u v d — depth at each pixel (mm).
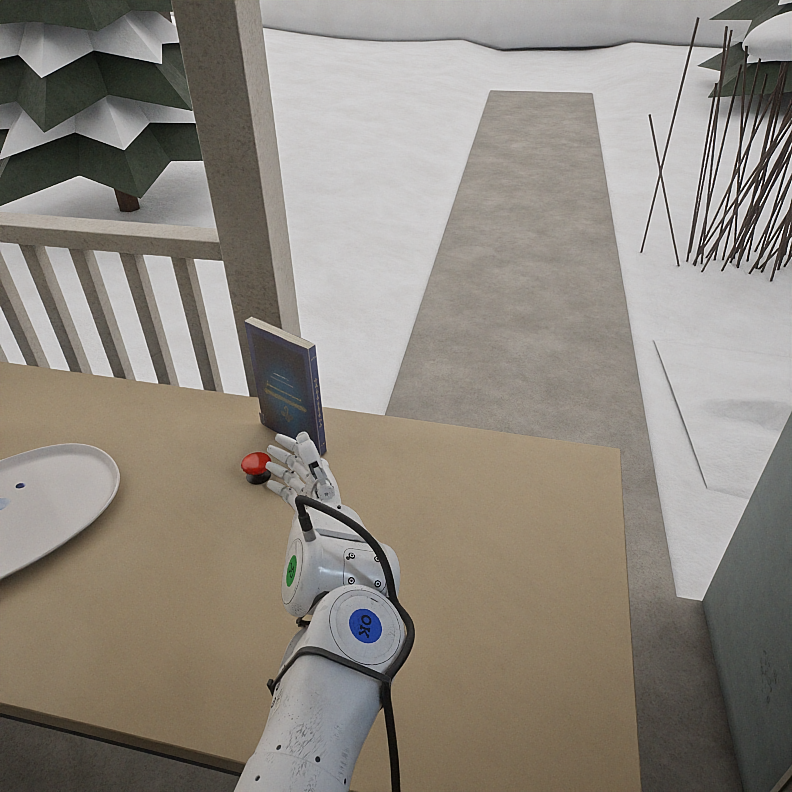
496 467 1053
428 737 721
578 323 3048
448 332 3005
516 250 3673
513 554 915
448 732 725
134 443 1113
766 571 1314
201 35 974
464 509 983
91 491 1015
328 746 471
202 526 965
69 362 1498
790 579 1212
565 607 847
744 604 1404
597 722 732
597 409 2545
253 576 893
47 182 3526
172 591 876
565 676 774
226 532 955
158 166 3671
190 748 717
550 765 697
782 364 2689
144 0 3391
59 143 3558
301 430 1075
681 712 1446
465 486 1020
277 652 804
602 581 878
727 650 1471
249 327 1012
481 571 893
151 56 3412
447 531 950
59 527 959
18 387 1245
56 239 1277
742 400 2500
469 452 1082
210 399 1207
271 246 1174
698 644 1573
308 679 498
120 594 874
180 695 764
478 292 3299
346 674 506
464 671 780
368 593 562
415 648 805
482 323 3063
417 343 2936
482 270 3488
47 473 1049
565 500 994
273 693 558
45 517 975
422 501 997
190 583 886
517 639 812
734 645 1435
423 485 1024
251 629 829
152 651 808
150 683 776
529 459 1066
